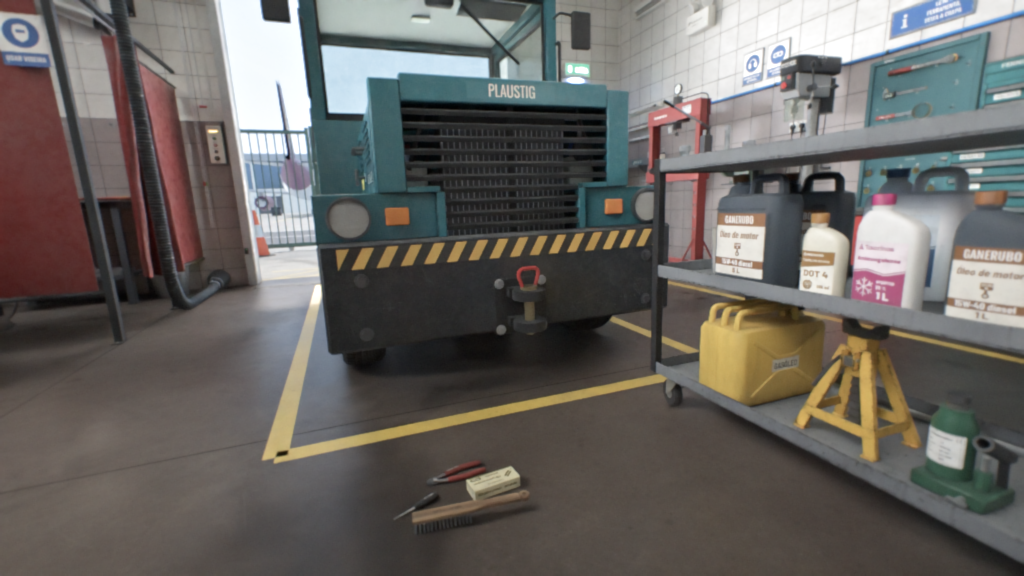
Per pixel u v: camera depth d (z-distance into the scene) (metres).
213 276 4.313
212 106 4.282
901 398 1.067
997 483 0.883
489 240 1.678
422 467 1.292
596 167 2.068
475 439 1.432
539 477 1.224
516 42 3.218
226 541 1.039
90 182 2.527
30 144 2.429
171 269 3.189
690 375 1.538
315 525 1.077
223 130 4.355
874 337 1.050
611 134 1.803
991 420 1.445
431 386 1.862
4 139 2.393
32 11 2.356
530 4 2.870
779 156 1.069
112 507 1.181
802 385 1.351
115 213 3.700
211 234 4.453
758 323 1.318
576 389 1.778
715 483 1.174
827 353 2.070
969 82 2.626
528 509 1.100
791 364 1.319
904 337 2.252
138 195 3.165
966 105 2.646
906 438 1.084
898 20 2.916
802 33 3.496
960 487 0.881
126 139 3.104
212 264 4.496
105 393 1.936
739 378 1.267
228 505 1.165
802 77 3.080
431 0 2.510
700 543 0.976
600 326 2.457
